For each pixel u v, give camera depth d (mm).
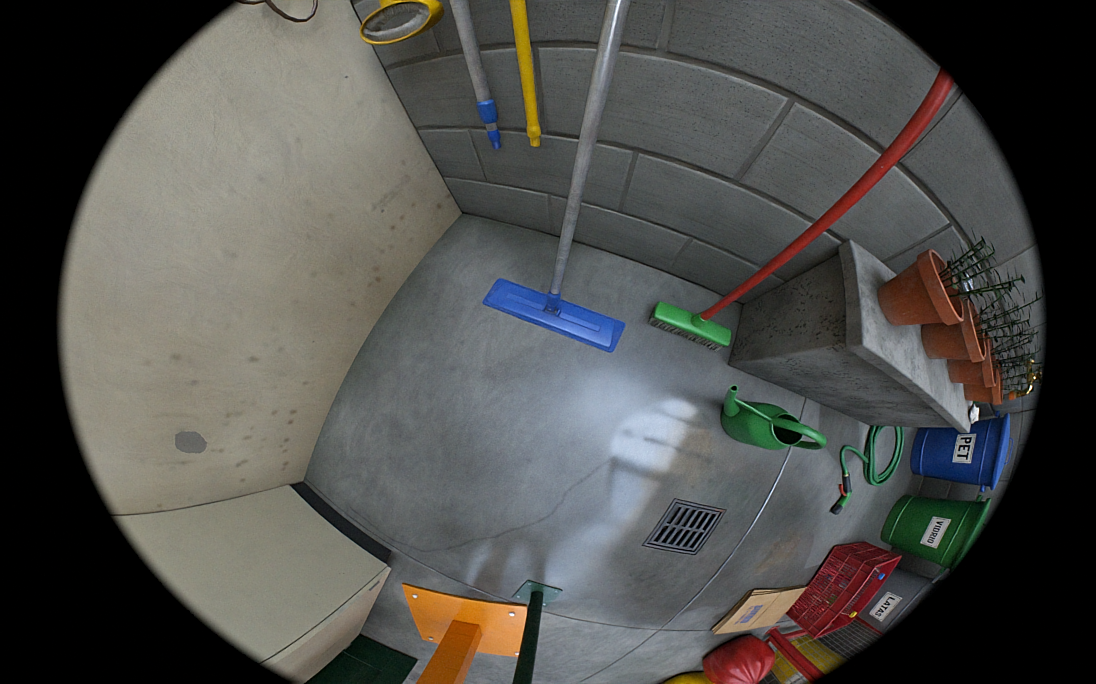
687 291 728
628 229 633
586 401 641
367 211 522
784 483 501
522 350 695
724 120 244
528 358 687
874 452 435
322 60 160
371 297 688
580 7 131
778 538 428
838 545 342
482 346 704
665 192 455
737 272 582
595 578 453
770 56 109
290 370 482
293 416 515
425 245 805
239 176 198
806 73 102
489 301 729
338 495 552
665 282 741
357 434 627
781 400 595
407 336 726
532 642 226
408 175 568
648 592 415
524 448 607
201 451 218
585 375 664
